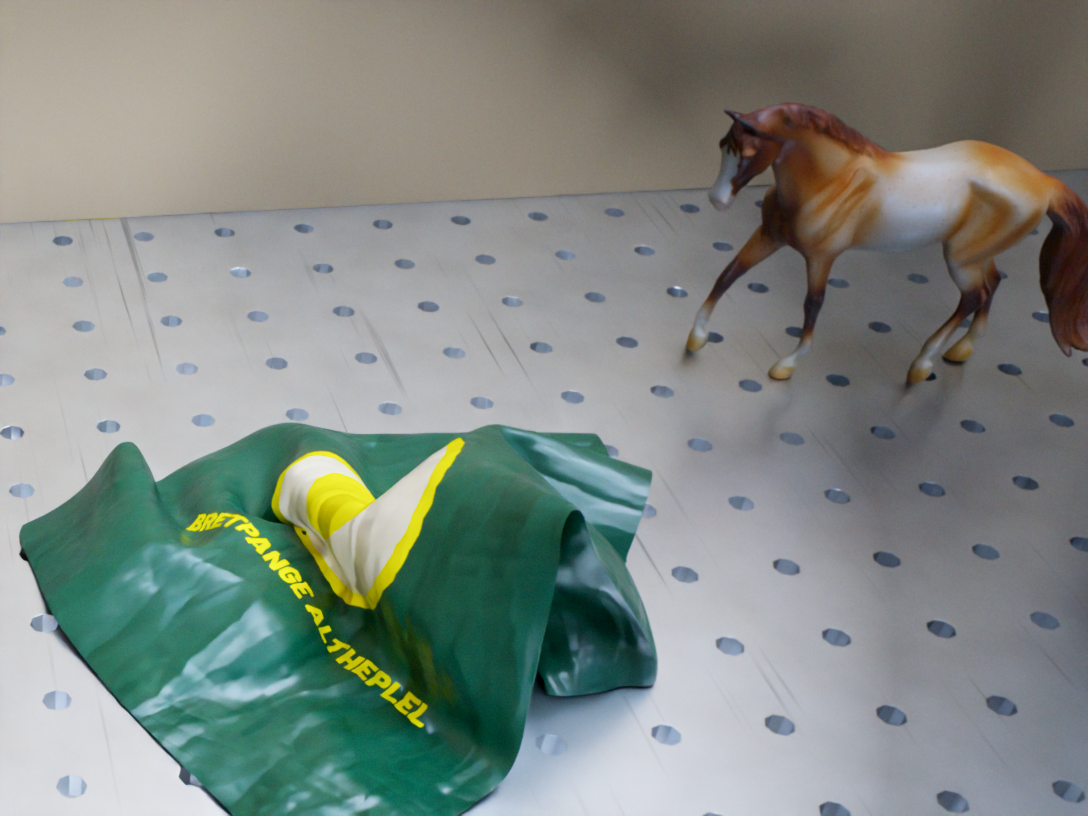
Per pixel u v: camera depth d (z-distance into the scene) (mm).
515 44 953
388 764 648
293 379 866
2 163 963
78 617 705
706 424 839
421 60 953
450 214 1007
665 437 829
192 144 970
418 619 649
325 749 643
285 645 685
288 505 741
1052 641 716
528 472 676
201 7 914
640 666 683
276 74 947
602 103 986
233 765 644
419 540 648
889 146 1033
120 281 941
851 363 884
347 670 693
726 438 829
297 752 643
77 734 666
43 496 786
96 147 964
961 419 845
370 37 939
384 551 660
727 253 974
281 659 683
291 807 626
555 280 947
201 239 979
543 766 655
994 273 854
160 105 951
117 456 748
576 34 954
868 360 887
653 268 959
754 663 703
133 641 692
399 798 632
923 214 794
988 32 987
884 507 787
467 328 906
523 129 992
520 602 619
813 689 691
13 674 692
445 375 870
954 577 748
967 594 739
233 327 904
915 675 698
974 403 856
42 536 752
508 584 619
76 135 957
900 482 803
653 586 741
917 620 725
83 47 921
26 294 928
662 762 658
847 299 935
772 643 713
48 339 892
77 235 981
